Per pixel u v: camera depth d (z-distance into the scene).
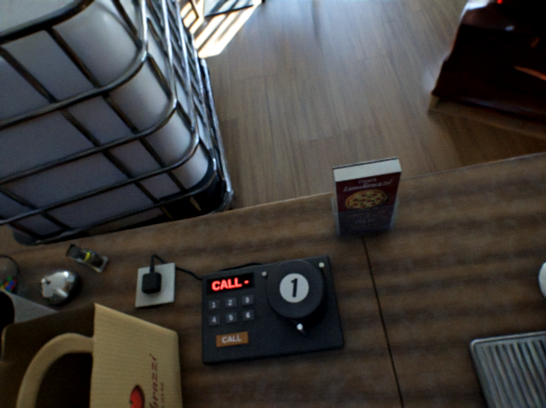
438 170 1.763
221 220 0.805
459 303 0.632
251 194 1.916
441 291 0.647
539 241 0.652
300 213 0.774
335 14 2.435
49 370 0.546
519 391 0.556
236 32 2.560
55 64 0.981
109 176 1.411
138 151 1.331
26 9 0.948
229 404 0.632
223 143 2.116
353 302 0.668
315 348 0.620
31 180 1.331
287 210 0.783
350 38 2.302
